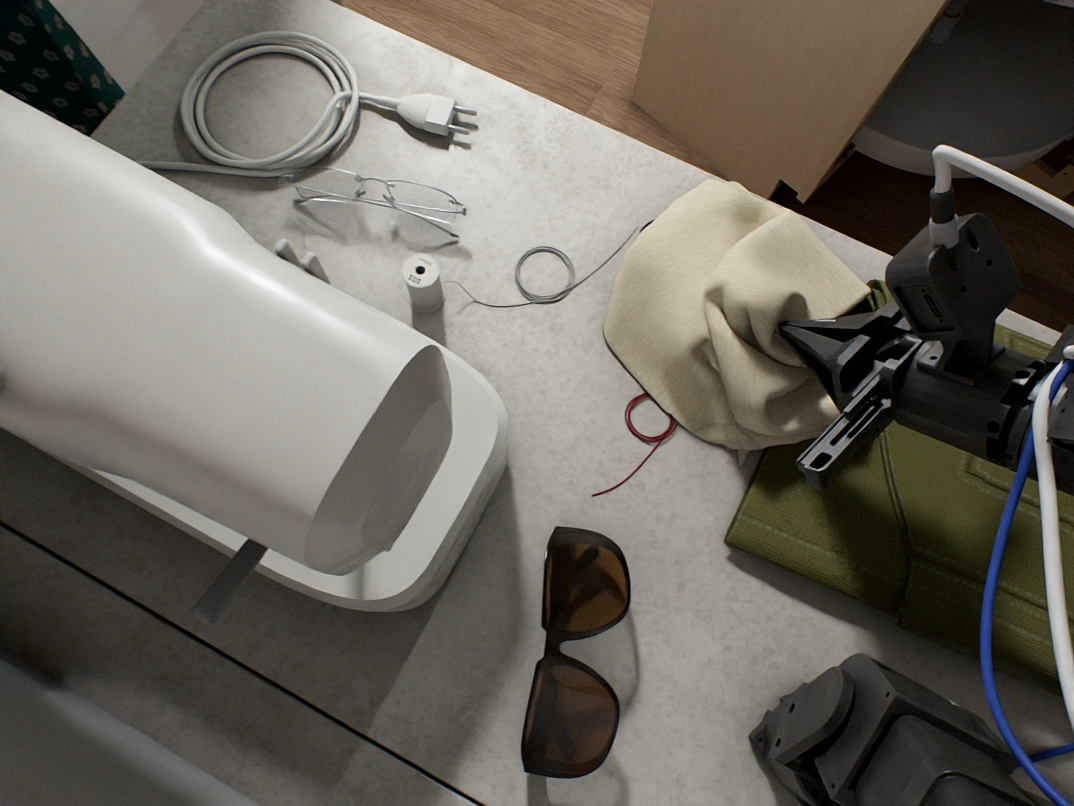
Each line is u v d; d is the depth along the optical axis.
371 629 0.475
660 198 0.577
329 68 0.606
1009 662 0.465
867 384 0.402
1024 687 0.475
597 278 0.555
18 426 0.241
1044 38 1.339
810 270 0.538
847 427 0.399
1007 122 1.281
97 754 0.397
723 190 0.548
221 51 0.596
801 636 0.481
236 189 0.570
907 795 0.291
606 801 0.449
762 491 0.502
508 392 0.526
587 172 0.583
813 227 0.573
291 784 0.447
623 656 0.475
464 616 0.479
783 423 0.488
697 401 0.509
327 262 0.553
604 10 1.573
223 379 0.234
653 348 0.518
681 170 0.586
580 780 0.452
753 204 0.552
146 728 0.455
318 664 0.468
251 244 0.264
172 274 0.244
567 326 0.543
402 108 0.583
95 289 0.240
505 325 0.542
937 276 0.322
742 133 1.334
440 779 0.451
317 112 0.593
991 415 0.350
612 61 1.533
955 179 1.469
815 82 1.135
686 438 0.519
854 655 0.386
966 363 0.364
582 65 1.528
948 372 0.365
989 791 0.277
